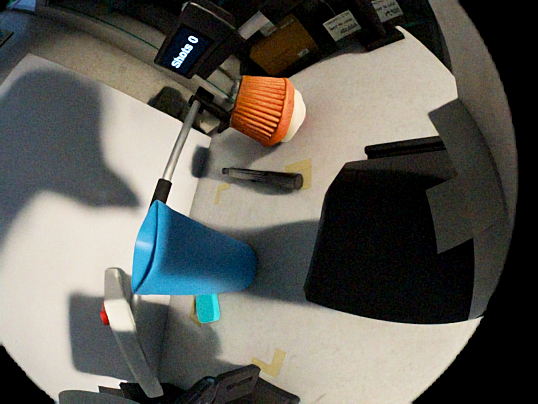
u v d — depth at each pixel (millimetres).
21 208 124
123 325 93
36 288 105
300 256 123
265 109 142
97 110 237
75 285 156
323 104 164
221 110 308
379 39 108
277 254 140
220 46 180
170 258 90
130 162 262
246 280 134
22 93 127
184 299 211
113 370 121
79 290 158
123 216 237
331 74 168
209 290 118
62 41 185
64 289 141
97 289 177
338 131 139
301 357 75
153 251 142
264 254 150
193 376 123
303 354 76
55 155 181
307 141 165
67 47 199
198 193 310
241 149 257
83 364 90
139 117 286
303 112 156
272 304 119
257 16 141
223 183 257
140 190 263
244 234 181
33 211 140
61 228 169
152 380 80
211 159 325
